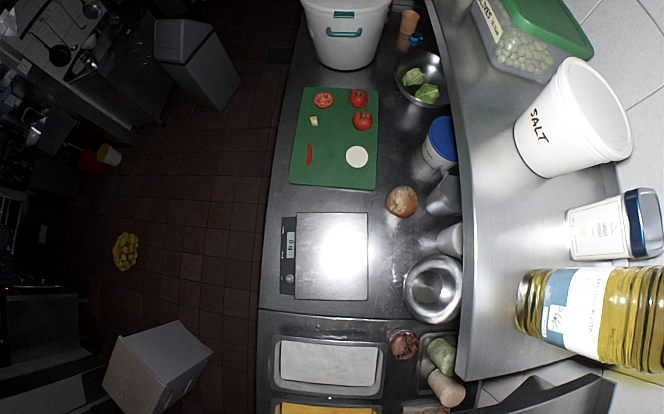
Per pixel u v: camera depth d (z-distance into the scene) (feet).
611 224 0.513
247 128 5.814
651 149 0.482
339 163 2.384
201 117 5.984
